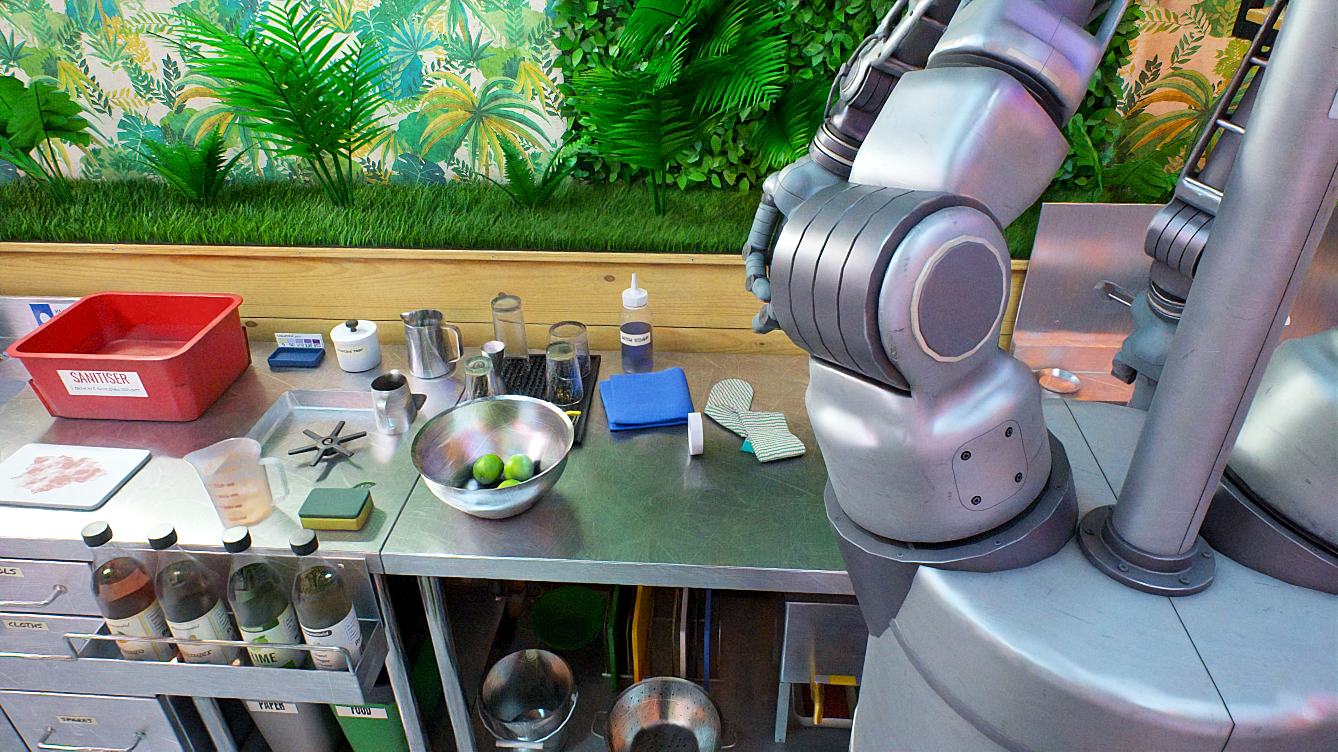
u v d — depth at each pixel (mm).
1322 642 535
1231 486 607
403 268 1725
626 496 1360
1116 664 523
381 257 1701
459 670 1452
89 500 1354
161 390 1513
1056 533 601
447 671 1431
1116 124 1752
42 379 1518
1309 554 567
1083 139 1616
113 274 1782
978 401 564
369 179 1984
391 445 1555
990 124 526
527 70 1826
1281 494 582
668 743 1731
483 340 1802
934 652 601
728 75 1454
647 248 1656
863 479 598
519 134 1901
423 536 1286
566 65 1774
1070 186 1838
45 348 1567
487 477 1359
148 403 1534
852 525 654
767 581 1231
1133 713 502
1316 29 411
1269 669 518
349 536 1288
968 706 585
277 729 1643
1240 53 1706
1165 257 959
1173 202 951
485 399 1414
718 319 1733
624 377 1630
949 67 555
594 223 1698
